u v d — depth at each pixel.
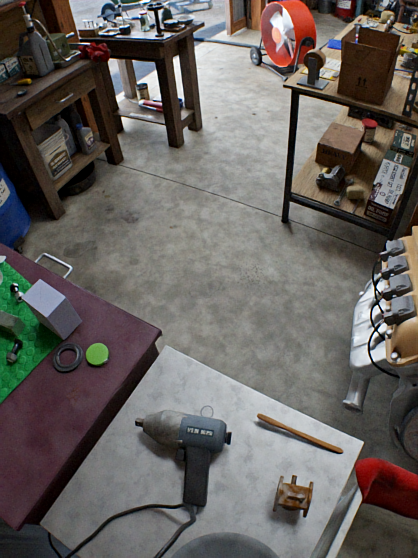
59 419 0.730
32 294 0.789
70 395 0.760
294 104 1.600
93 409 0.739
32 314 0.882
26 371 0.793
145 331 0.837
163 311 1.936
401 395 1.097
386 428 1.499
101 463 0.708
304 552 0.585
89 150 2.459
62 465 0.674
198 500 0.626
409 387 1.070
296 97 1.566
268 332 1.823
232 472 0.685
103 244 2.241
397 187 1.972
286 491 0.598
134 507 0.655
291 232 2.184
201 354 1.783
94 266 2.146
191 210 2.349
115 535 0.624
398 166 2.084
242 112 3.024
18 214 2.116
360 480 0.642
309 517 0.621
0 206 1.947
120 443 0.731
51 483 0.659
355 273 1.984
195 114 2.756
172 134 2.673
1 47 1.929
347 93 1.429
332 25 4.497
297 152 2.639
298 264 2.046
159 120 2.665
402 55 1.735
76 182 2.579
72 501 0.664
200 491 0.634
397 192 1.861
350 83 1.387
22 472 0.666
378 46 1.393
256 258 2.090
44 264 2.190
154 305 1.961
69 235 2.314
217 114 3.028
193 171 2.580
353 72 1.342
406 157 2.136
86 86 2.089
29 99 1.734
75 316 0.832
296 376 1.682
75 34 2.223
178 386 0.796
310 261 2.052
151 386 0.800
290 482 0.664
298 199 2.043
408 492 0.637
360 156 2.233
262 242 2.155
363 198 2.004
